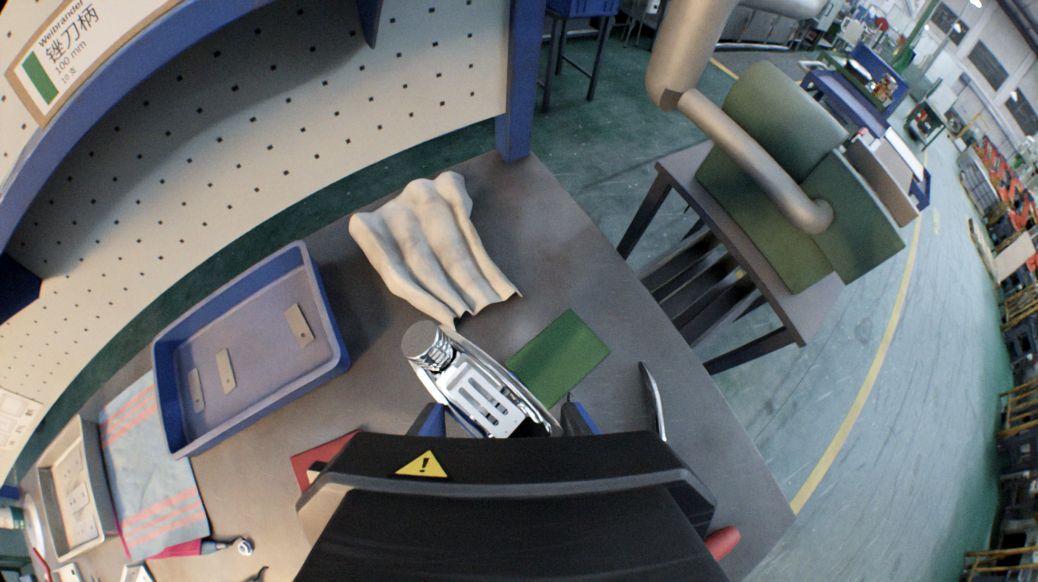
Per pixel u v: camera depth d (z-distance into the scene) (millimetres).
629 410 350
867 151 289
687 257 1110
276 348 338
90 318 182
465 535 55
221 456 276
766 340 523
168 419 251
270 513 261
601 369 367
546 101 1729
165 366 285
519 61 331
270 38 171
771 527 291
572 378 352
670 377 368
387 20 221
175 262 253
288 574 233
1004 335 1626
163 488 233
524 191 462
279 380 323
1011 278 2030
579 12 1234
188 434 273
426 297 353
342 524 53
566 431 138
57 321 135
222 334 335
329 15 187
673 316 1012
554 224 442
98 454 206
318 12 179
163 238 223
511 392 141
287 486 279
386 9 211
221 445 282
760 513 300
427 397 340
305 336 347
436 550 50
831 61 1115
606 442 88
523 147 468
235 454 281
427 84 306
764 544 282
